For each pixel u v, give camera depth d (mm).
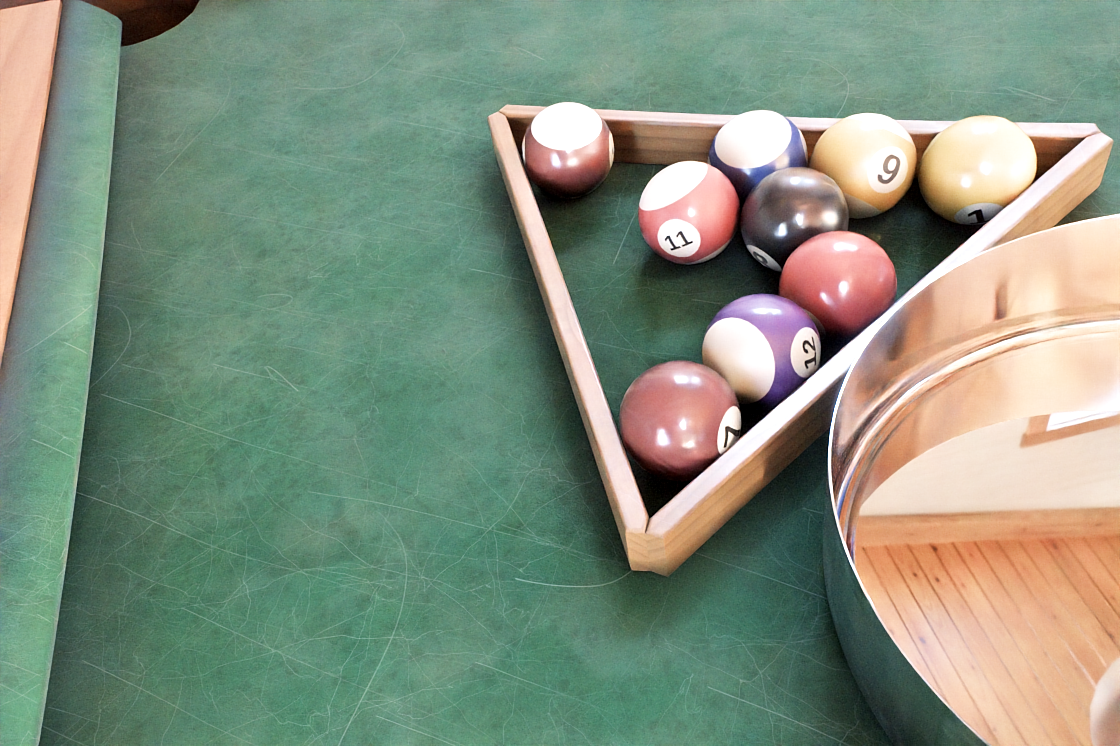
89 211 660
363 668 465
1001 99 671
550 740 431
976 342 528
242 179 734
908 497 479
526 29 818
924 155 586
